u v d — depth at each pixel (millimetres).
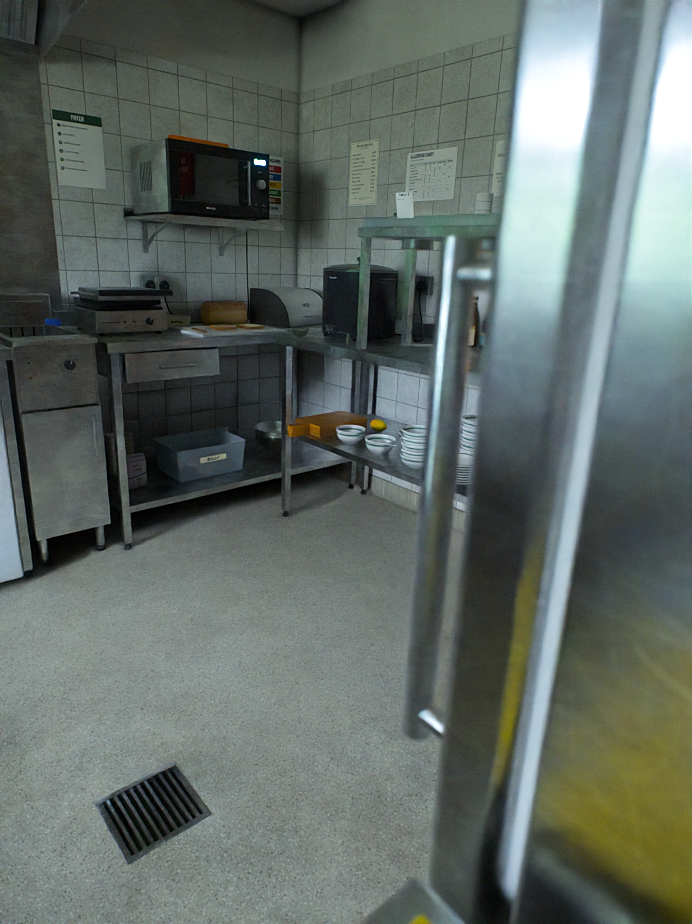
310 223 3469
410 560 2680
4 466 2196
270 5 3091
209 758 1582
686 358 225
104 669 1905
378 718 1744
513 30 2371
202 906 1222
